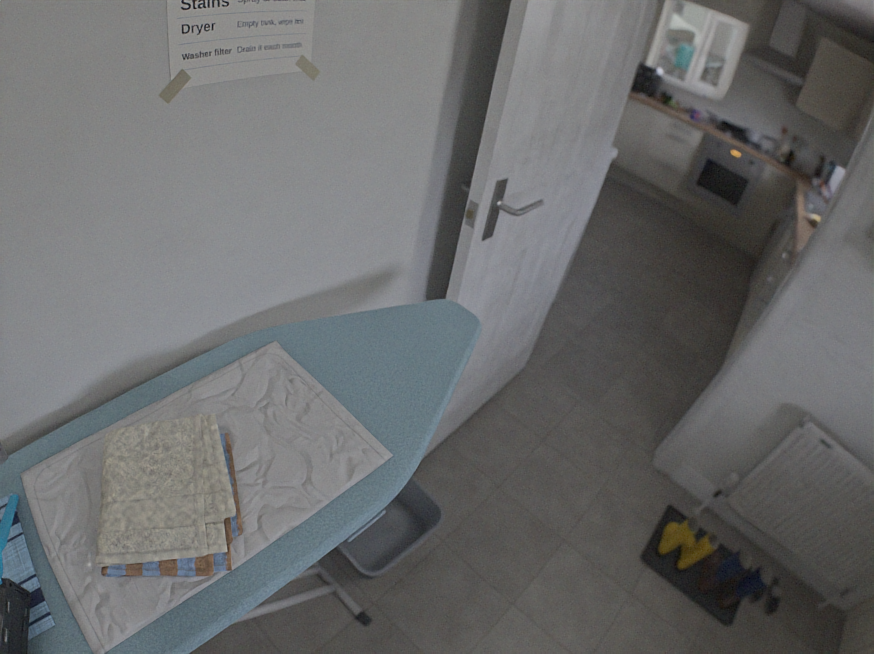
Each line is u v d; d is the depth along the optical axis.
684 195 3.837
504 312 1.415
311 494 0.533
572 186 1.260
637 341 2.324
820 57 2.516
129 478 0.463
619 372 2.114
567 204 1.309
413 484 1.377
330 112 0.655
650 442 1.806
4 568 0.359
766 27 2.923
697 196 3.747
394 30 0.638
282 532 0.490
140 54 0.401
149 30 0.391
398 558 1.177
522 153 0.937
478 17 0.742
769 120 3.333
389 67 0.680
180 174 0.534
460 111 0.875
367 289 1.000
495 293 1.256
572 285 2.627
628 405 1.955
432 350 0.759
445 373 0.724
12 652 0.276
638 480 1.651
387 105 0.730
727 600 1.221
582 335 2.284
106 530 0.411
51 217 0.426
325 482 0.548
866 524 1.018
